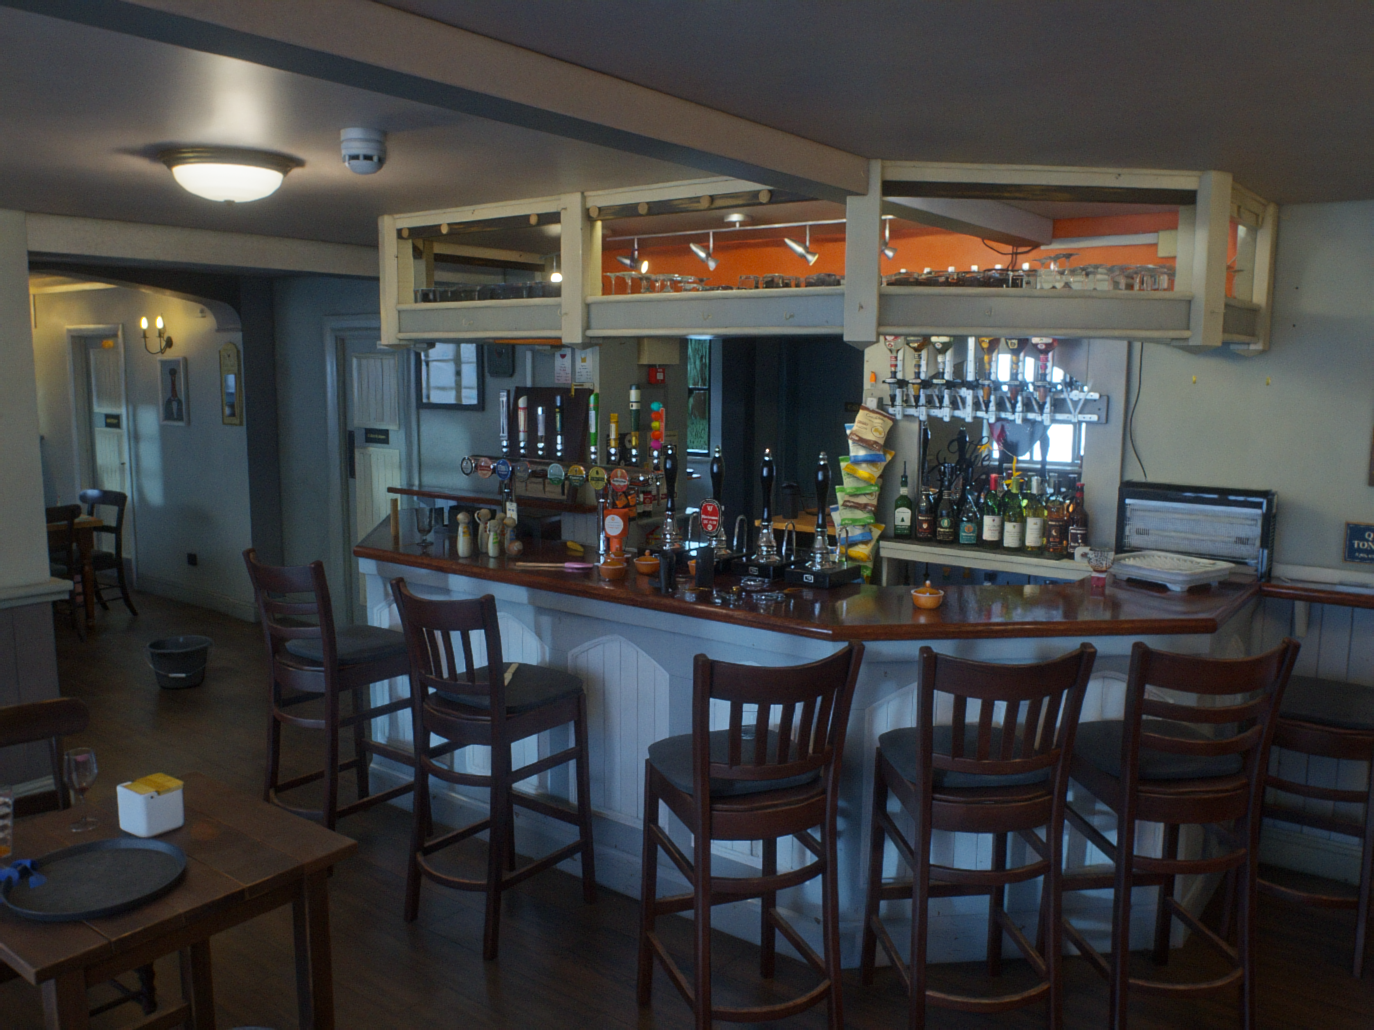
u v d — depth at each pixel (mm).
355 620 7471
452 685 3343
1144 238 4081
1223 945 3026
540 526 4722
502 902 3738
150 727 5473
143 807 2451
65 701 3000
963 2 1728
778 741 2654
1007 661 3276
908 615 3307
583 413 5828
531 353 6132
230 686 6181
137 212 4242
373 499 7209
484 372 6393
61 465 9374
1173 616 3313
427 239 5189
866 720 3258
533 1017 3076
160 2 1467
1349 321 3725
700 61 2089
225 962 3334
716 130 2490
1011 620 3250
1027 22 1824
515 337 3997
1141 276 4078
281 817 2602
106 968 2101
